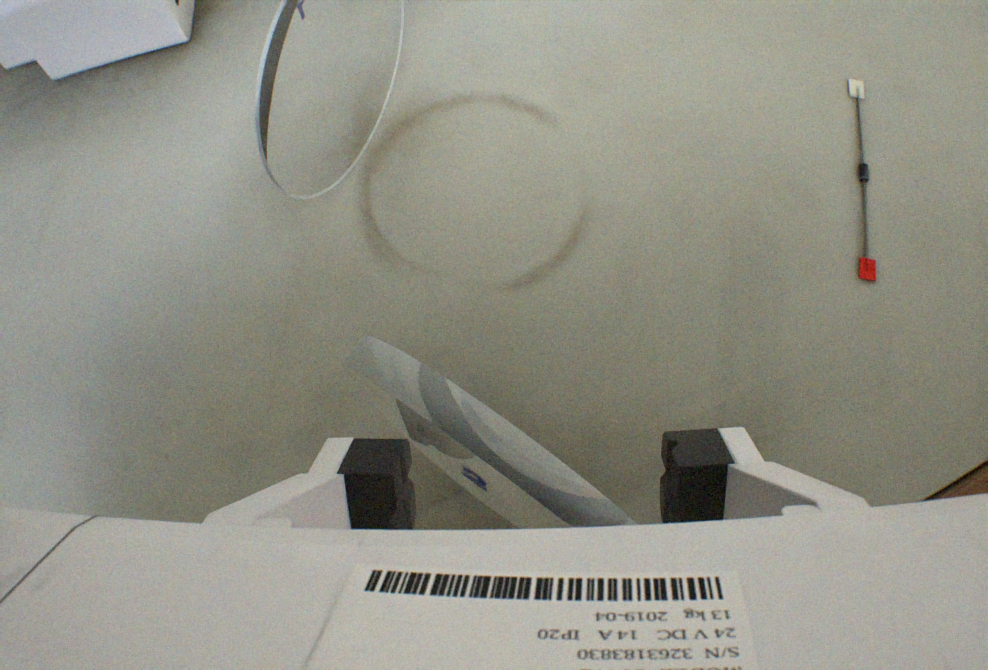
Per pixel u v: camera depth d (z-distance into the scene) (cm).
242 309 19.6
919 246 19.4
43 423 18.8
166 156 21.2
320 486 12.1
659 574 8.0
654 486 17.8
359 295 19.5
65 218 20.8
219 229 20.3
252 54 22.2
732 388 18.4
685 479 12.5
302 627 7.3
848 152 20.3
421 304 19.4
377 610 7.6
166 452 18.5
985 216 19.6
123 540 8.7
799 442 17.9
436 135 20.9
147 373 19.1
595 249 19.7
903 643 6.5
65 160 21.5
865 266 19.1
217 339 19.3
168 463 18.4
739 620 7.1
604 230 19.8
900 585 7.3
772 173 20.2
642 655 6.8
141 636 7.0
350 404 18.7
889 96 20.9
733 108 20.9
